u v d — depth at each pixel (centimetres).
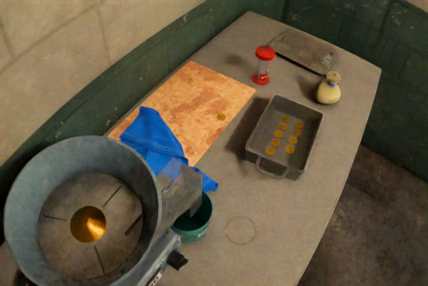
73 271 35.6
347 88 90.6
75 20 50.2
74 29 51.2
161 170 67.2
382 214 157.7
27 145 53.6
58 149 41.6
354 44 145.0
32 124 52.7
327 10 140.7
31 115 51.5
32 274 29.8
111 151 42.6
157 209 36.5
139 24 67.4
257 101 84.6
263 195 67.2
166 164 69.2
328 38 152.4
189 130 77.3
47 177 41.1
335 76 77.9
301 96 86.8
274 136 76.8
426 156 159.2
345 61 99.5
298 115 80.1
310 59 95.4
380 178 173.0
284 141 76.0
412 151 164.6
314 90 83.9
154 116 76.4
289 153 73.8
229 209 64.9
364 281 133.5
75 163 43.1
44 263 33.5
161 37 77.8
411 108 146.8
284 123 79.4
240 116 80.9
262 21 111.7
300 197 67.0
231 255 58.6
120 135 75.1
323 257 143.0
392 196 165.0
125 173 42.5
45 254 36.6
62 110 59.0
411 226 152.0
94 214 40.2
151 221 36.7
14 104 46.4
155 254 39.5
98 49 60.0
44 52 47.5
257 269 56.9
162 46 80.4
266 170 71.2
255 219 63.6
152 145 71.5
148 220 37.5
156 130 74.3
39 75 49.0
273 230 62.1
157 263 39.0
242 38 103.4
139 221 41.1
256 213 64.5
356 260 141.2
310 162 72.9
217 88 86.9
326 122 81.1
